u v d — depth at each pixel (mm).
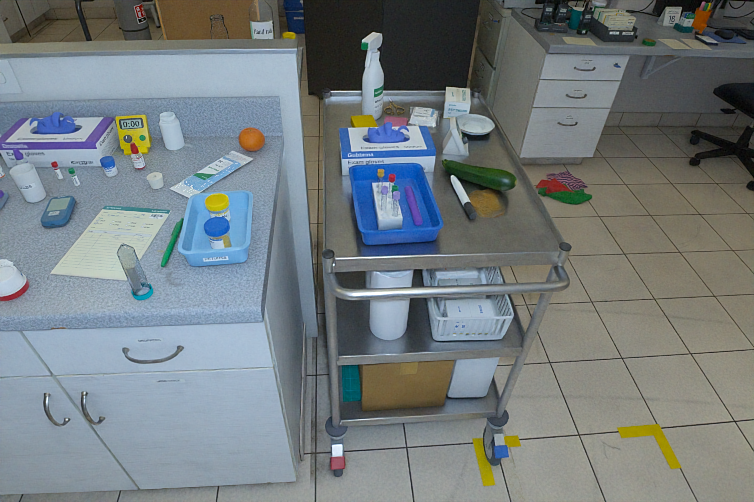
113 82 1167
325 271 980
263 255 927
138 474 1275
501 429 1481
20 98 1171
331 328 1102
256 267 902
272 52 1147
